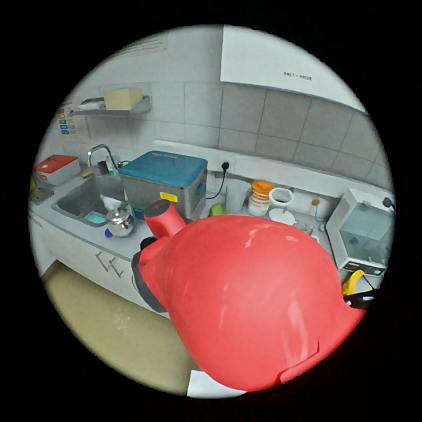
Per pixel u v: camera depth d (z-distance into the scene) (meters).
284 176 0.813
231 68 0.404
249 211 0.908
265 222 0.083
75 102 0.948
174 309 0.081
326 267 0.067
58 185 1.015
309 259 0.065
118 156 1.135
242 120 0.761
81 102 0.938
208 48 0.616
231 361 0.052
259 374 0.051
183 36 0.601
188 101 0.779
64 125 1.104
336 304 0.062
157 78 0.753
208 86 0.711
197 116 0.812
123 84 0.806
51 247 1.219
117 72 0.776
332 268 0.071
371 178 0.705
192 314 0.063
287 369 0.050
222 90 0.706
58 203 0.891
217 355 0.054
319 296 0.058
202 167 0.709
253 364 0.051
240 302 0.056
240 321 0.054
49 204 0.862
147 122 0.911
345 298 0.100
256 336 0.052
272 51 0.349
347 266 0.615
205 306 0.060
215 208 0.801
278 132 0.742
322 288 0.060
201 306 0.061
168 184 0.596
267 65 0.374
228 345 0.053
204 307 0.060
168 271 0.106
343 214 0.695
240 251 0.066
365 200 0.619
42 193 0.898
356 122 0.597
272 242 0.067
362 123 0.588
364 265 0.582
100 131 1.047
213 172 0.981
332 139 0.679
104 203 1.182
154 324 1.204
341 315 0.065
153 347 1.077
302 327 0.053
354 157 0.685
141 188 0.658
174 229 0.370
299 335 0.052
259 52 0.360
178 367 0.992
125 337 1.103
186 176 0.624
